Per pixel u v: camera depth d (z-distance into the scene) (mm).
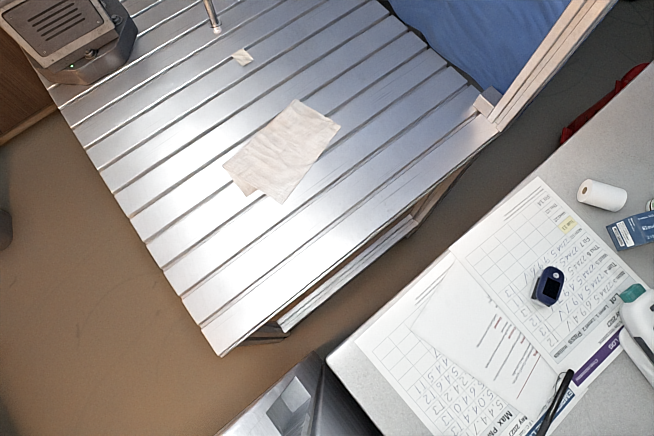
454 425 508
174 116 726
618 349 533
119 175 685
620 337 534
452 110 726
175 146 704
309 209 661
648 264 578
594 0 443
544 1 532
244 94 741
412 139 706
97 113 737
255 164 688
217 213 660
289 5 817
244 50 776
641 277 572
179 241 644
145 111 737
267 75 756
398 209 660
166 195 672
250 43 783
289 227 651
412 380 527
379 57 769
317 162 691
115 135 713
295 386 502
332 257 633
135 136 712
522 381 524
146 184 679
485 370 529
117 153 700
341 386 1215
